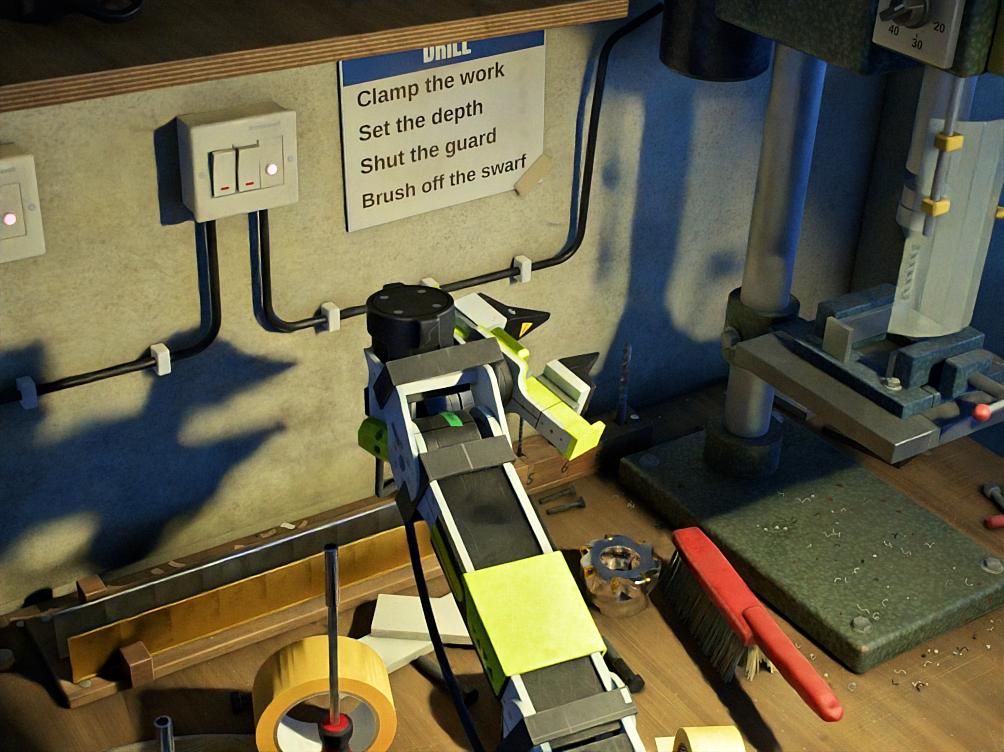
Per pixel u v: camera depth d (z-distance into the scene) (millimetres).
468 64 1355
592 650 901
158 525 1402
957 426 1248
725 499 1485
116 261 1251
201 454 1393
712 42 1365
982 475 1603
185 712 1233
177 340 1321
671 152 1557
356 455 1502
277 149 1244
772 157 1358
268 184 1255
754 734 1239
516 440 1624
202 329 1330
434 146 1376
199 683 1264
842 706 1169
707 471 1528
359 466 1512
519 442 1518
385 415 1003
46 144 1170
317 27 1052
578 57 1430
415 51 1317
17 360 1241
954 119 1132
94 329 1269
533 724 859
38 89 931
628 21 1444
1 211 1134
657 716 1253
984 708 1279
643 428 1584
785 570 1387
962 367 1234
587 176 1478
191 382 1350
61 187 1193
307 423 1448
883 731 1249
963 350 1276
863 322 1324
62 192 1196
